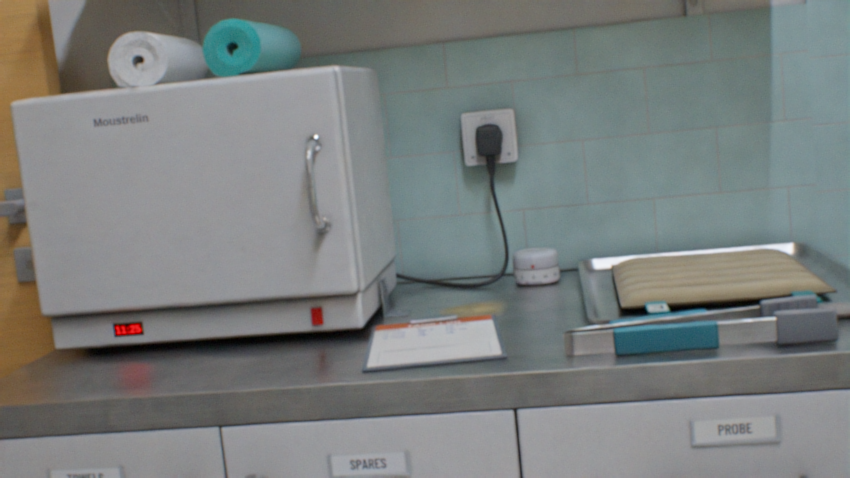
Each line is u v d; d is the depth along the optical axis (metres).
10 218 1.614
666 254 1.609
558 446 1.114
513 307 1.437
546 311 1.391
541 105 1.647
